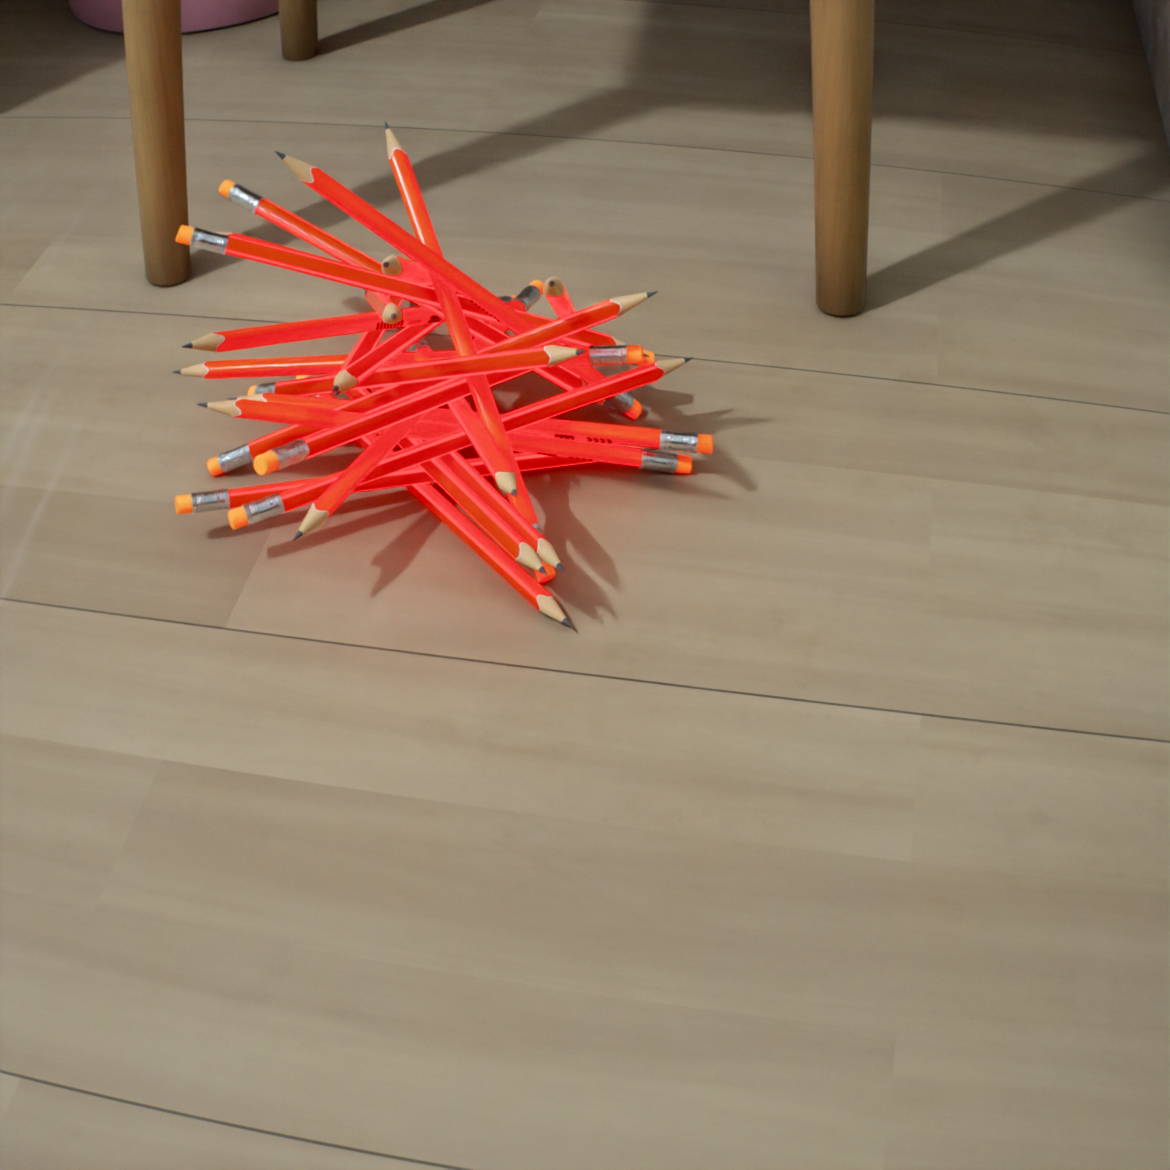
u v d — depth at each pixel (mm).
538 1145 458
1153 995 488
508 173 863
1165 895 516
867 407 708
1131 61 978
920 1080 470
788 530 650
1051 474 674
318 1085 473
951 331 751
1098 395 715
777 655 600
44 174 883
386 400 657
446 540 649
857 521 654
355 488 653
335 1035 485
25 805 551
